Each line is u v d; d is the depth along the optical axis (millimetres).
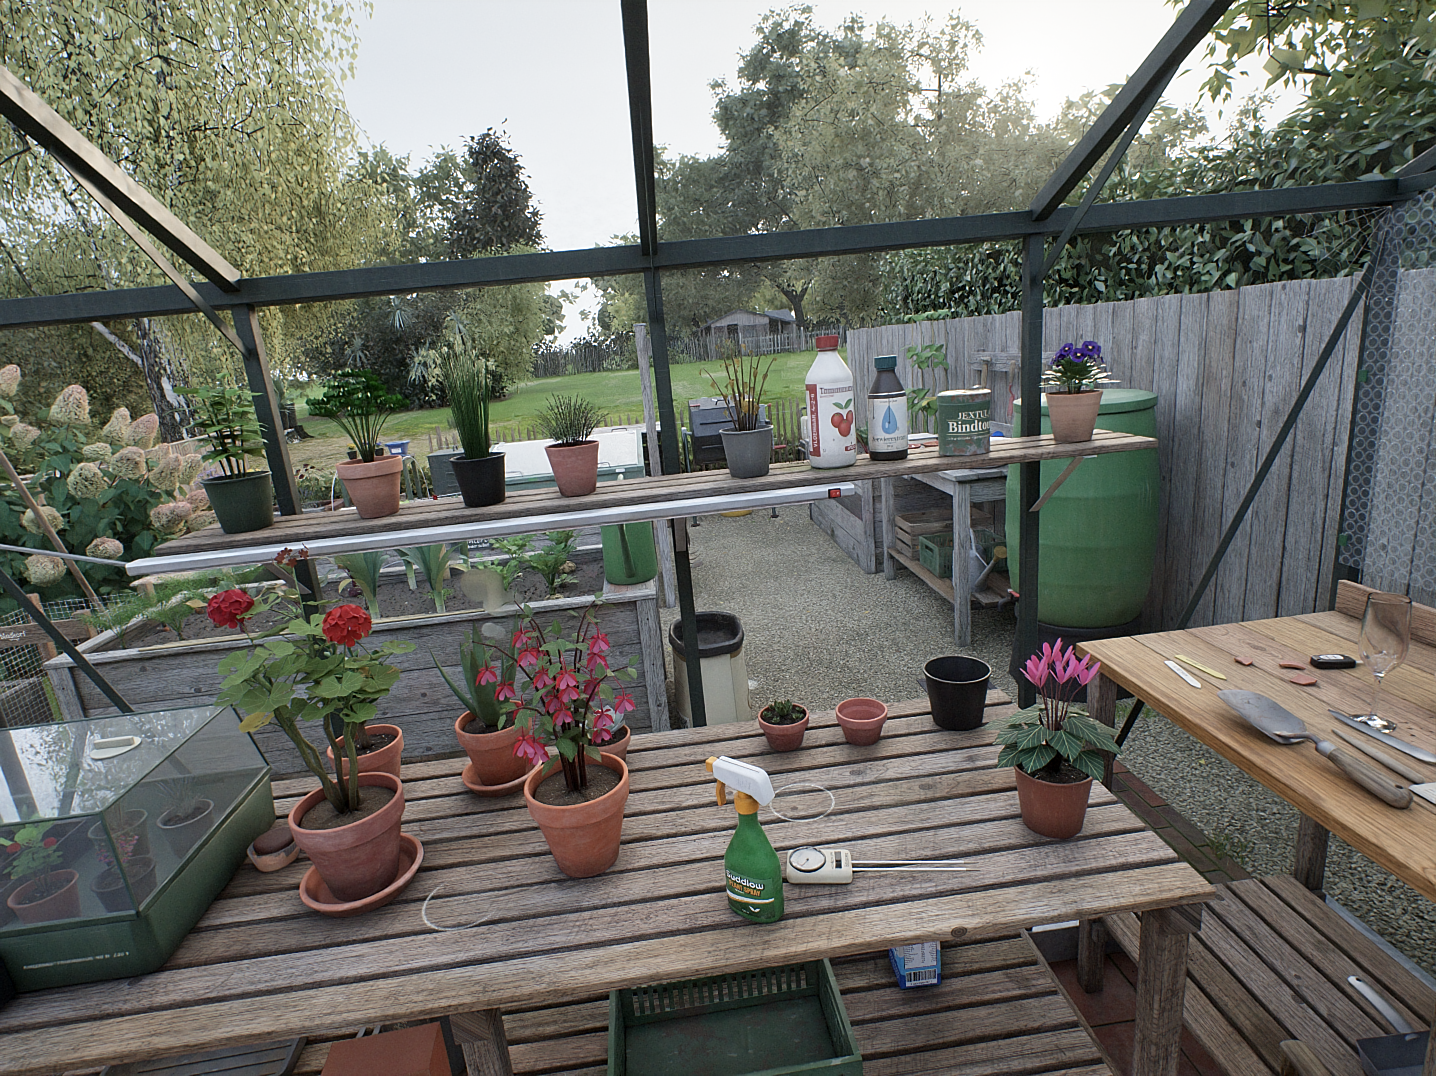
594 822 1119
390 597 3237
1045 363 3752
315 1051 1502
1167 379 3131
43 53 10568
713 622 3277
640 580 2904
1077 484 2921
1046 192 1398
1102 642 1628
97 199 1038
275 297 1371
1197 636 1614
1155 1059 1112
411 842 1251
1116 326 3427
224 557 1238
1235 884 1809
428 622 2729
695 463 7093
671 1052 1420
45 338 12554
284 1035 949
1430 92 3613
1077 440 1435
